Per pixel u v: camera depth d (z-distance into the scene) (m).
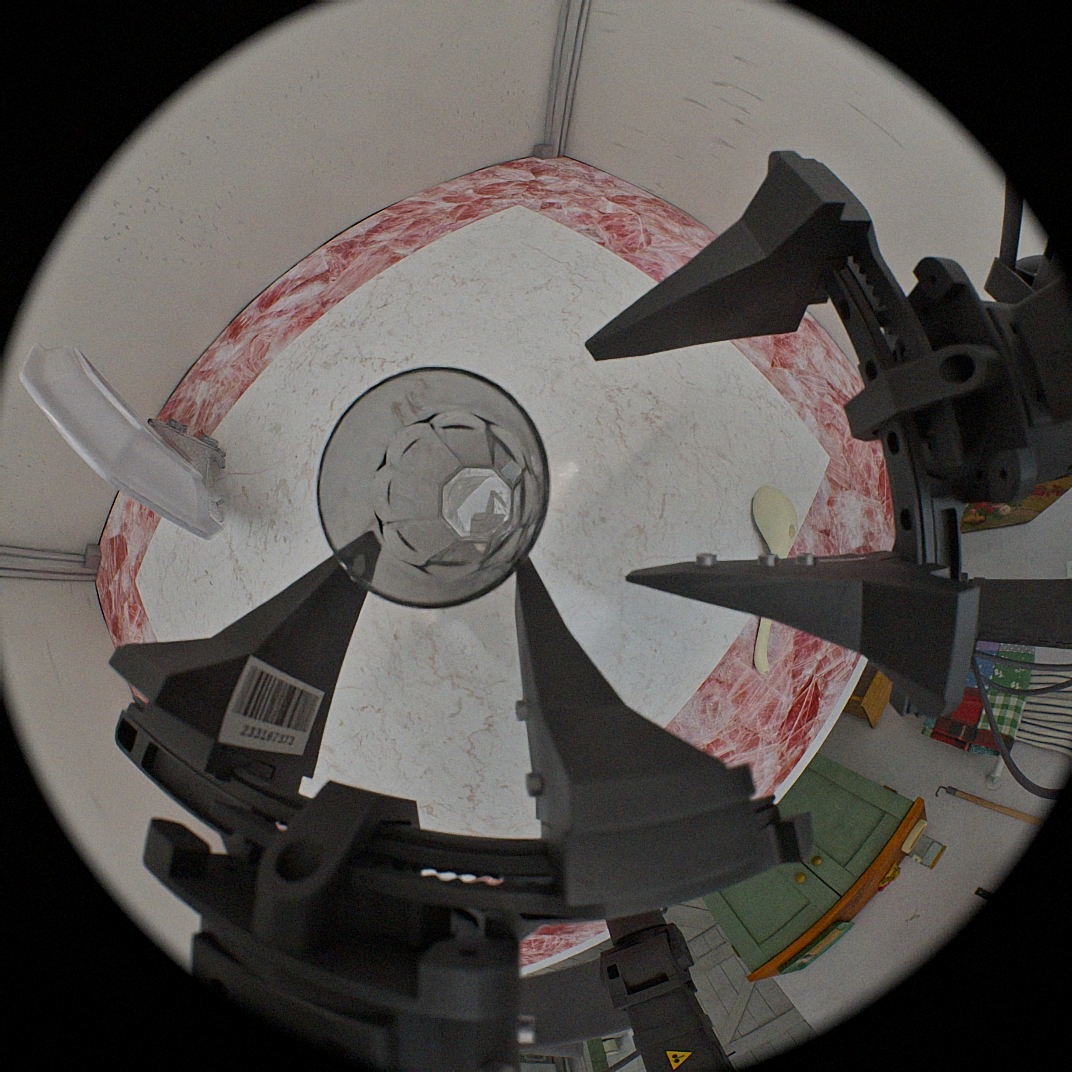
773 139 0.132
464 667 0.212
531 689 0.060
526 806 0.198
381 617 0.210
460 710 0.206
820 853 0.334
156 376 0.166
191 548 0.190
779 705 0.233
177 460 0.097
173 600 0.177
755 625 0.240
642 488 0.244
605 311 0.267
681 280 0.060
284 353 0.228
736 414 0.267
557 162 0.325
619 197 0.316
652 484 0.245
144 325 0.110
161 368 0.168
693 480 0.250
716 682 0.230
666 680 0.225
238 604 0.192
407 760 0.194
